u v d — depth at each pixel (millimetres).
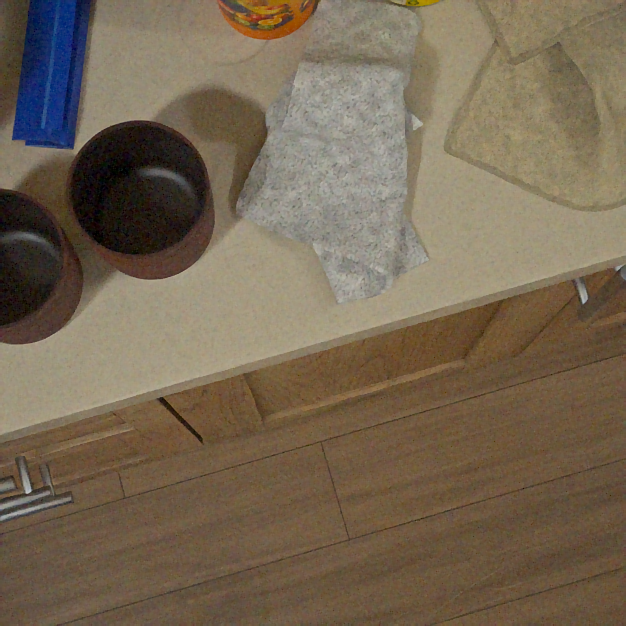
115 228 863
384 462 1746
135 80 893
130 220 864
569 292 1251
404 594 1717
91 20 900
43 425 868
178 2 902
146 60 895
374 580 1720
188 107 890
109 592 1718
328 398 1587
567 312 1389
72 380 859
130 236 862
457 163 883
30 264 860
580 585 1718
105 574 1722
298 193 867
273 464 1746
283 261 872
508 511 1734
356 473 1743
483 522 1732
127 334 864
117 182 866
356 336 881
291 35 898
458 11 901
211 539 1729
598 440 1750
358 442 1750
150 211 865
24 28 900
